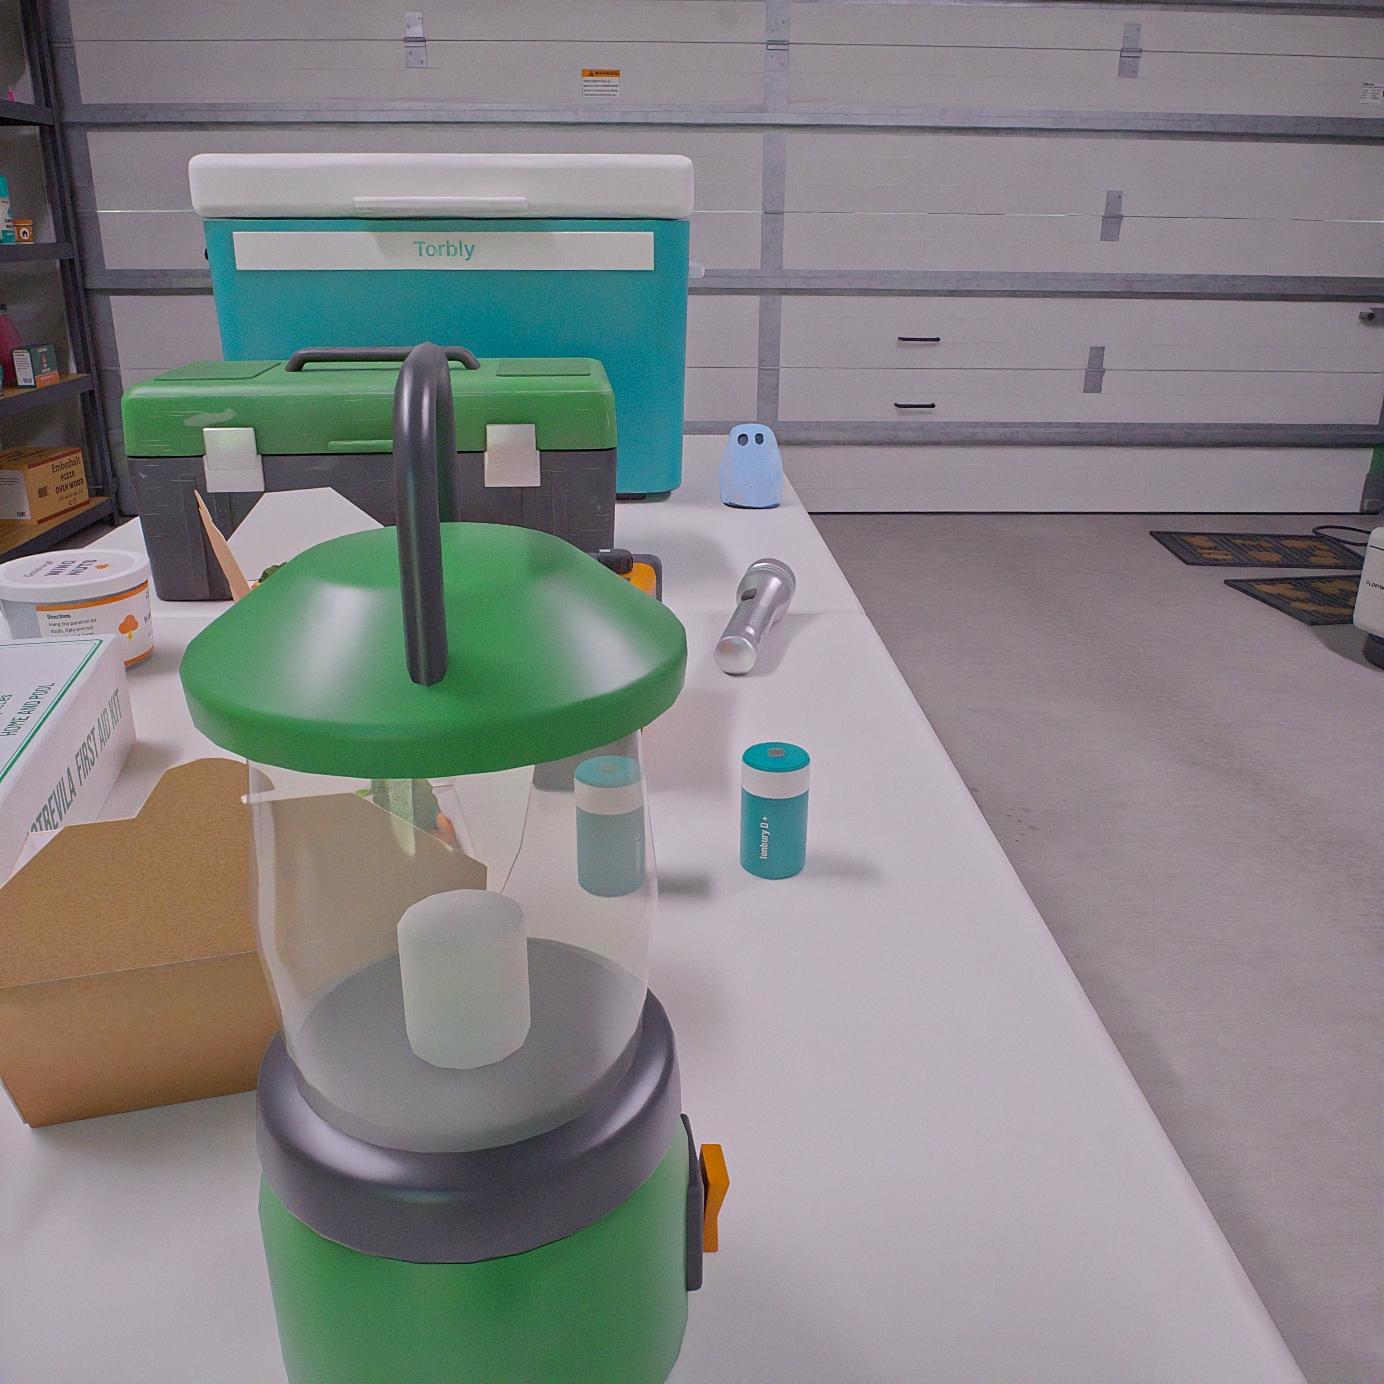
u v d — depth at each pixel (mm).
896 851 623
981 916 564
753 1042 476
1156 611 3537
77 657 682
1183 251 4391
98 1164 410
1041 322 4462
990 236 4349
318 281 1286
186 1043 428
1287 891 2039
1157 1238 383
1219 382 4563
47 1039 411
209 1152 416
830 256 4354
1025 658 3142
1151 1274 369
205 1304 356
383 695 231
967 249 4362
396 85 4103
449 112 4088
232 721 237
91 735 651
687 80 4132
